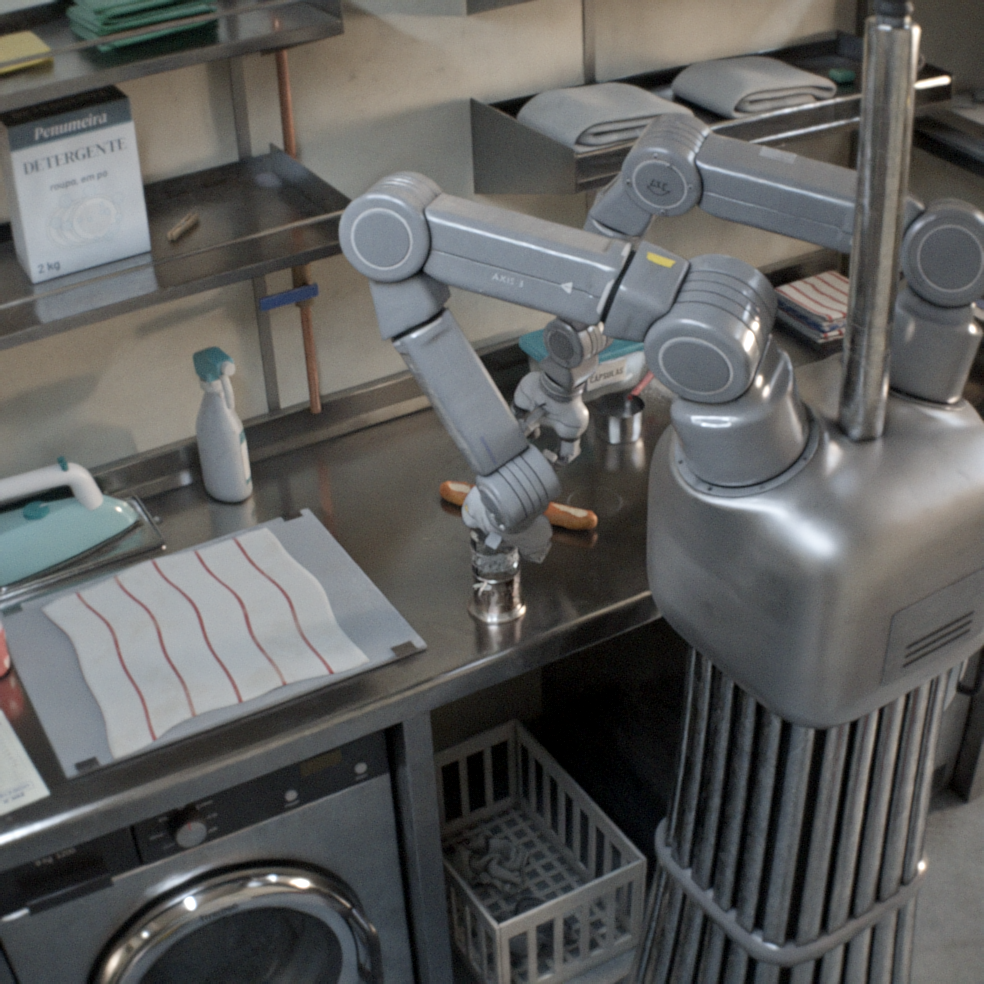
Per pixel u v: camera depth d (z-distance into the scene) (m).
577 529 2.165
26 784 1.750
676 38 2.428
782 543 1.496
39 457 2.197
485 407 1.559
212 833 1.933
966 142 2.565
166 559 2.128
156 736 1.811
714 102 2.300
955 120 2.471
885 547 1.474
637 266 1.440
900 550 1.482
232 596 2.050
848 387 1.550
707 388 1.456
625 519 2.192
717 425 1.482
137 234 1.921
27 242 1.845
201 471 2.326
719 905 1.899
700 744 1.834
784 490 1.516
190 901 1.936
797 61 2.568
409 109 2.243
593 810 2.637
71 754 1.786
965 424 1.605
